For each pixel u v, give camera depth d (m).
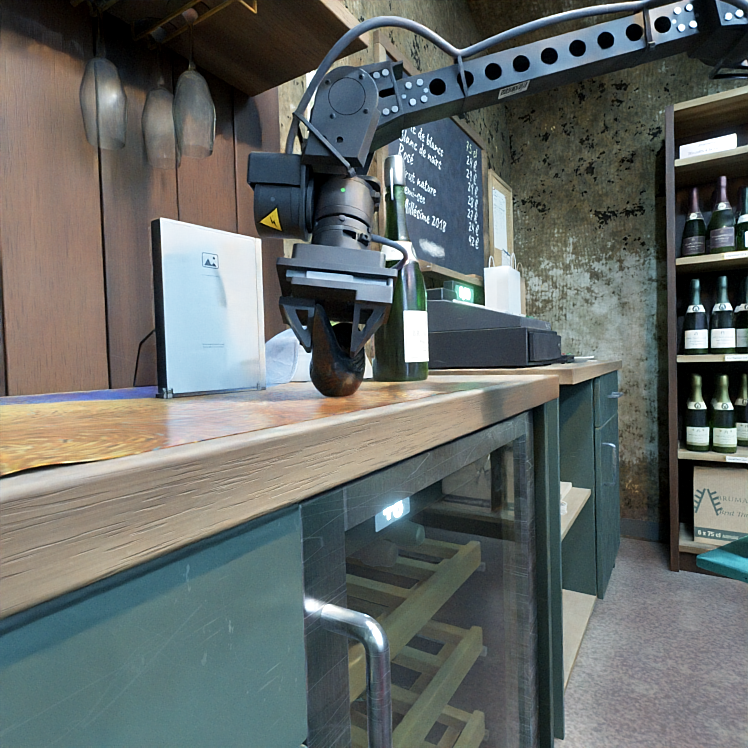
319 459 0.274
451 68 0.459
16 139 0.675
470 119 2.220
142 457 0.191
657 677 1.430
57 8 0.721
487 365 1.290
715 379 2.217
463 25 2.189
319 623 0.328
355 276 0.431
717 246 2.004
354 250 0.434
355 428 0.305
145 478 0.185
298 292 0.430
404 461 0.434
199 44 0.864
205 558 0.230
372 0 1.503
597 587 1.688
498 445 0.655
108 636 0.191
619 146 2.451
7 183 0.665
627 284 2.455
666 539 2.416
